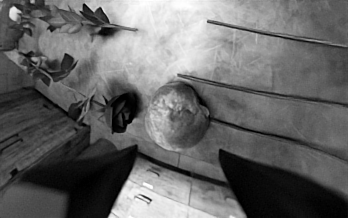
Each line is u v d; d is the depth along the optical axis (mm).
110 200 53
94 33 235
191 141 145
